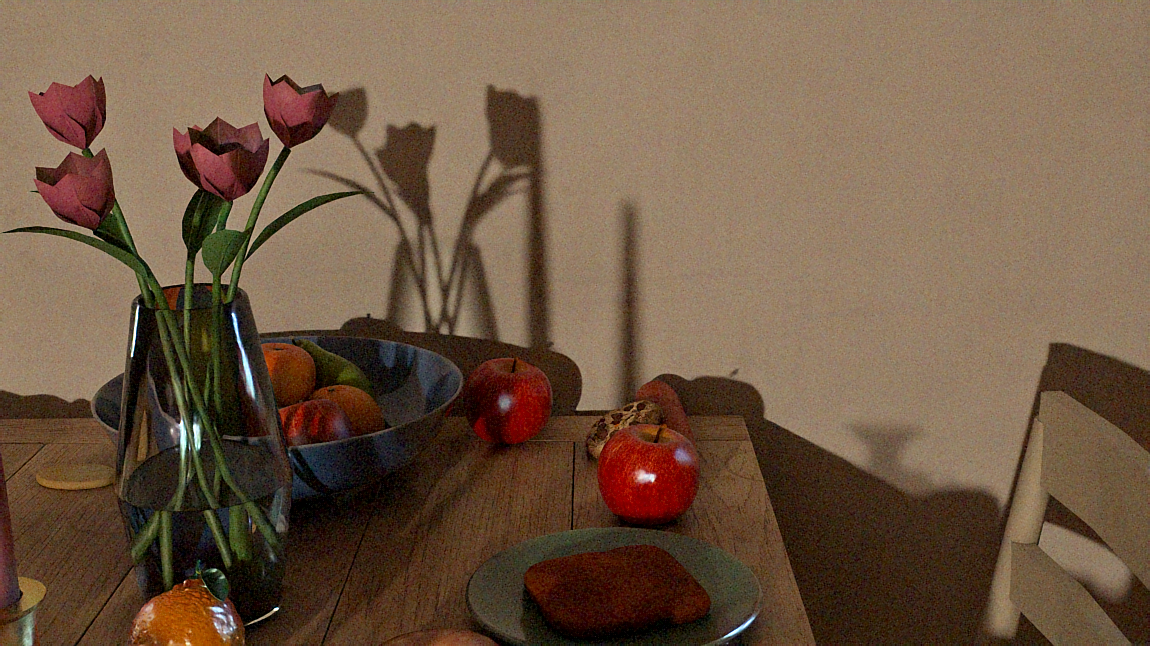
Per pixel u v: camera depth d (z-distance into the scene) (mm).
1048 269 1321
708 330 1341
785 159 1296
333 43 1272
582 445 1255
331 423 1070
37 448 1261
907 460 1374
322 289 1334
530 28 1267
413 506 1125
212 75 1281
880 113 1284
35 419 1336
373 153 1299
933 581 1409
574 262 1324
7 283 1336
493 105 1286
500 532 1075
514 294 1333
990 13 1259
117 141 1298
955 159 1294
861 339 1342
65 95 863
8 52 1278
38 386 1364
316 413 1068
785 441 1370
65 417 1372
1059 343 1340
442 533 1074
